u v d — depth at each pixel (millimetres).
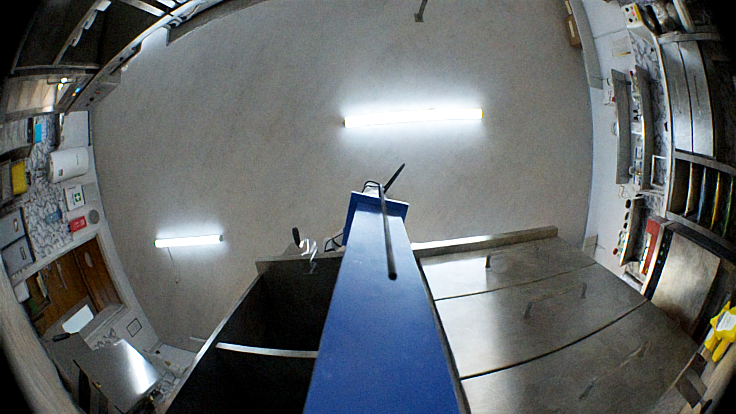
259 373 487
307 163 2120
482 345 386
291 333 890
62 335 569
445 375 148
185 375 342
